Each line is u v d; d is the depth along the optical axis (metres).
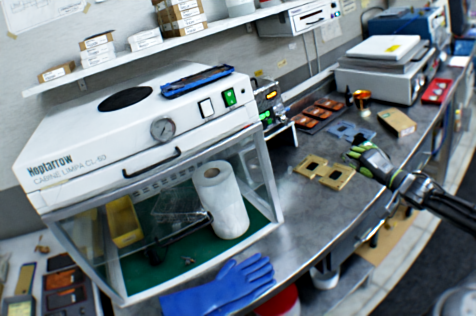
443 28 1.148
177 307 0.392
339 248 0.521
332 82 1.340
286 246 0.527
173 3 0.727
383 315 0.585
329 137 0.949
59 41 0.775
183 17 0.744
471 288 0.083
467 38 1.337
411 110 0.898
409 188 0.424
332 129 0.984
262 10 0.913
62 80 0.574
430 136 0.775
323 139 0.950
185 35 0.747
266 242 0.558
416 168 0.728
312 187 0.714
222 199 0.565
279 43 1.196
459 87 1.600
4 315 0.270
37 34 0.739
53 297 0.398
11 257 0.535
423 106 0.885
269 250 0.530
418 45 1.051
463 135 1.447
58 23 0.772
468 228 0.247
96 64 0.640
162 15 0.837
